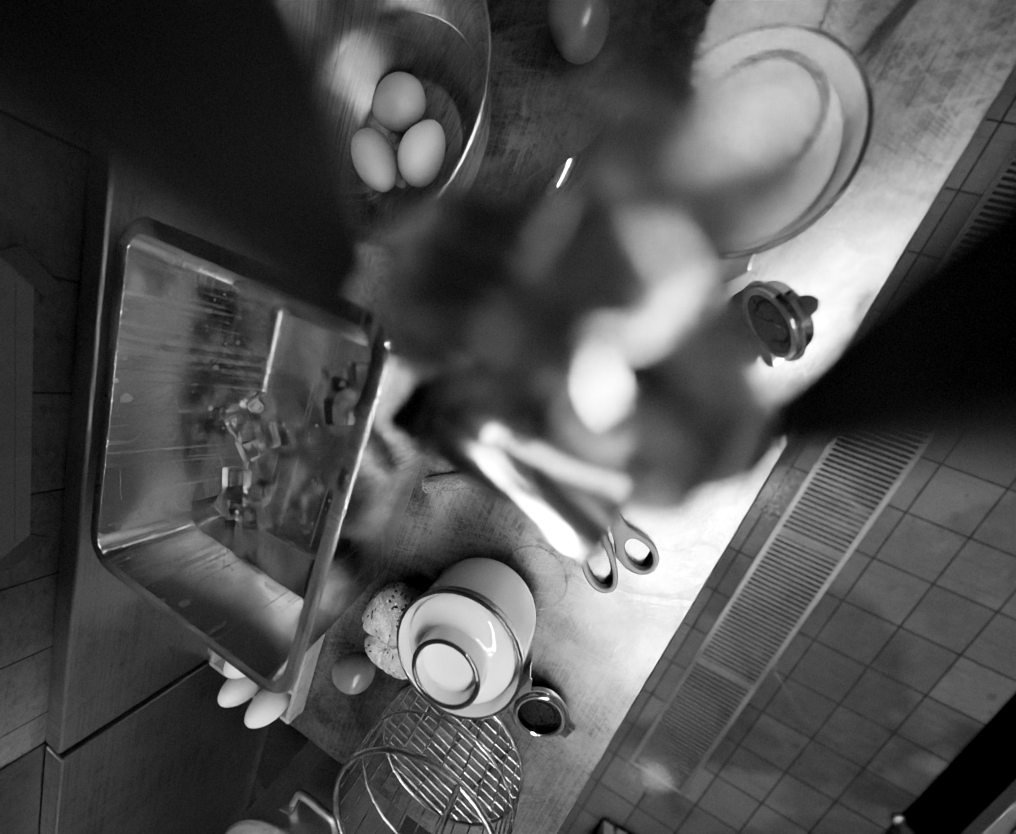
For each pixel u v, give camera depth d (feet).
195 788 2.090
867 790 3.331
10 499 0.970
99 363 0.954
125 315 0.895
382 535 1.145
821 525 3.163
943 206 2.672
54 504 1.062
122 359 0.925
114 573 1.040
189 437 1.144
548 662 1.213
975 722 3.024
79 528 1.068
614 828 4.155
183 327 1.009
